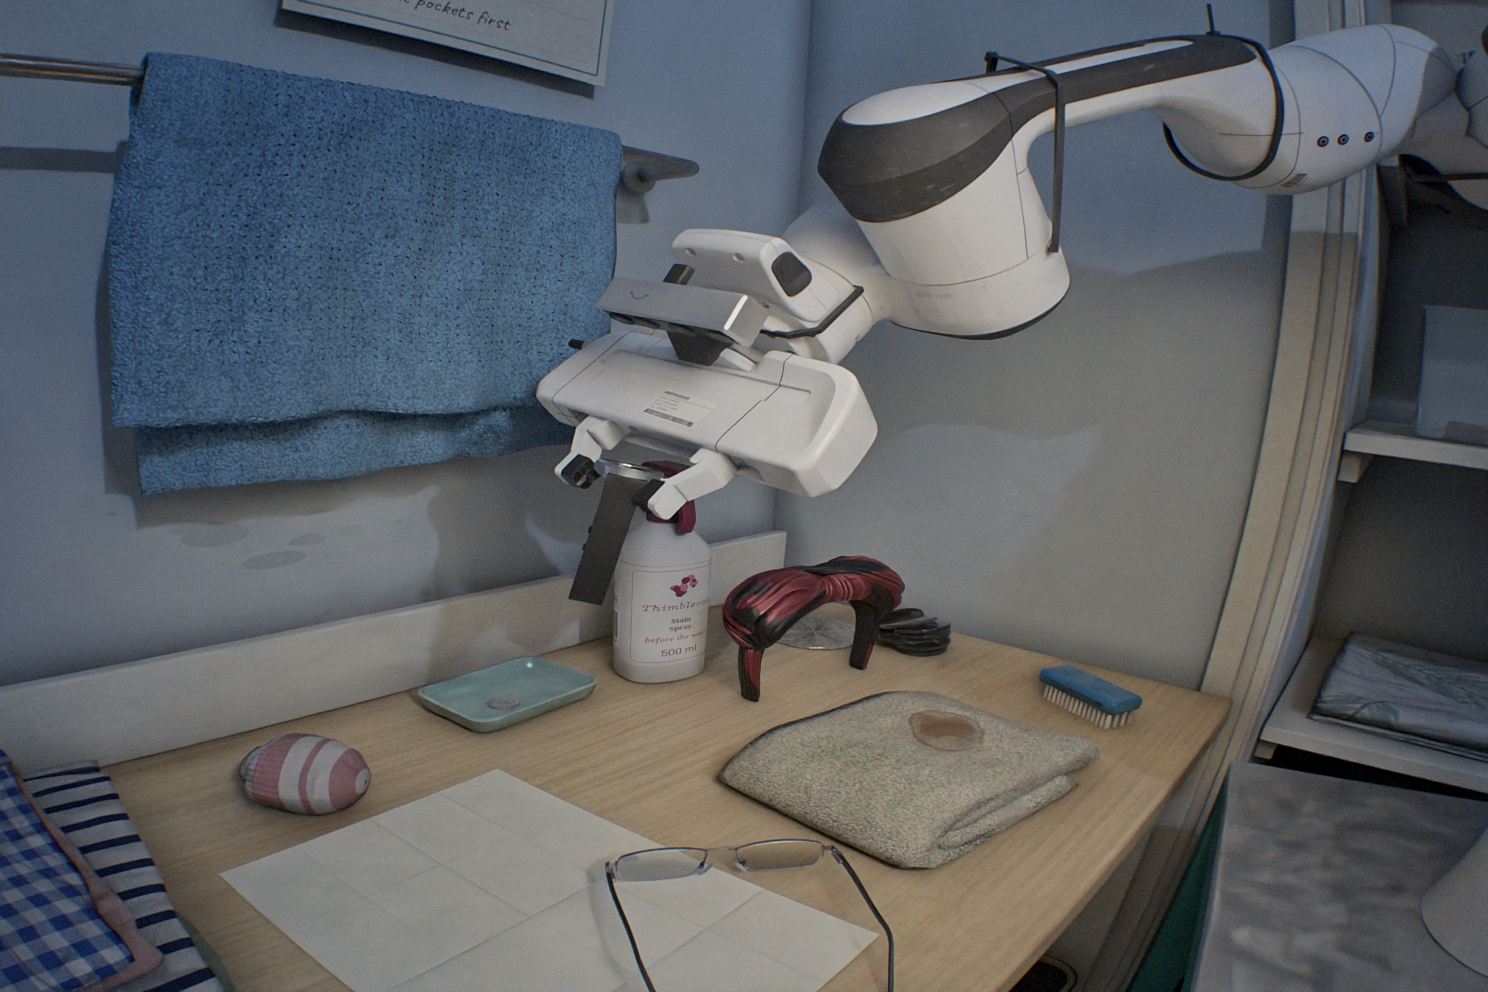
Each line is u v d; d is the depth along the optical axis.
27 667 0.521
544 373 0.671
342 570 0.699
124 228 0.421
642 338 0.527
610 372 0.514
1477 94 0.394
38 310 0.481
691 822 0.547
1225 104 0.404
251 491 0.626
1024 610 0.918
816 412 0.437
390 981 0.369
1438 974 0.361
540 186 0.622
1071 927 0.881
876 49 0.895
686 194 0.874
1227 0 0.654
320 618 0.693
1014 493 0.904
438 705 0.670
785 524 1.105
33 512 0.509
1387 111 0.409
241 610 0.639
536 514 0.838
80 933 0.283
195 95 0.420
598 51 0.719
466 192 0.577
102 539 0.548
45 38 0.423
